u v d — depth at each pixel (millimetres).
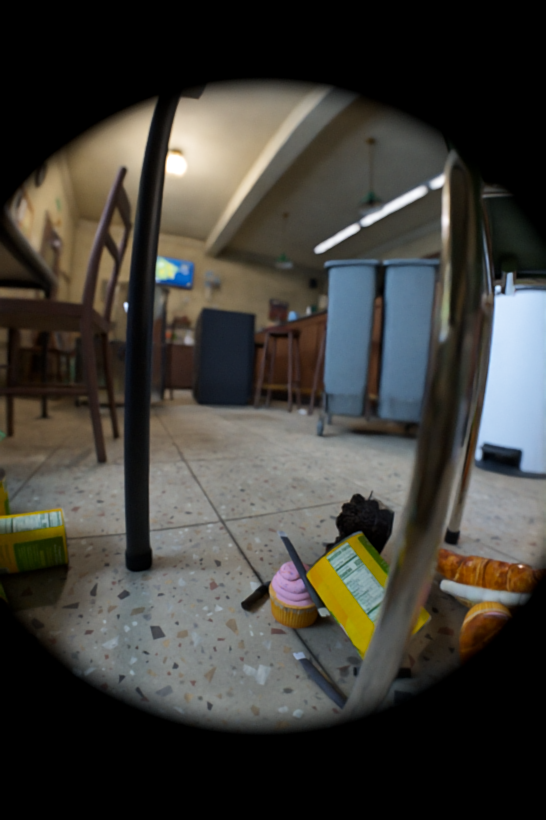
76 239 4588
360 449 1194
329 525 530
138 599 312
